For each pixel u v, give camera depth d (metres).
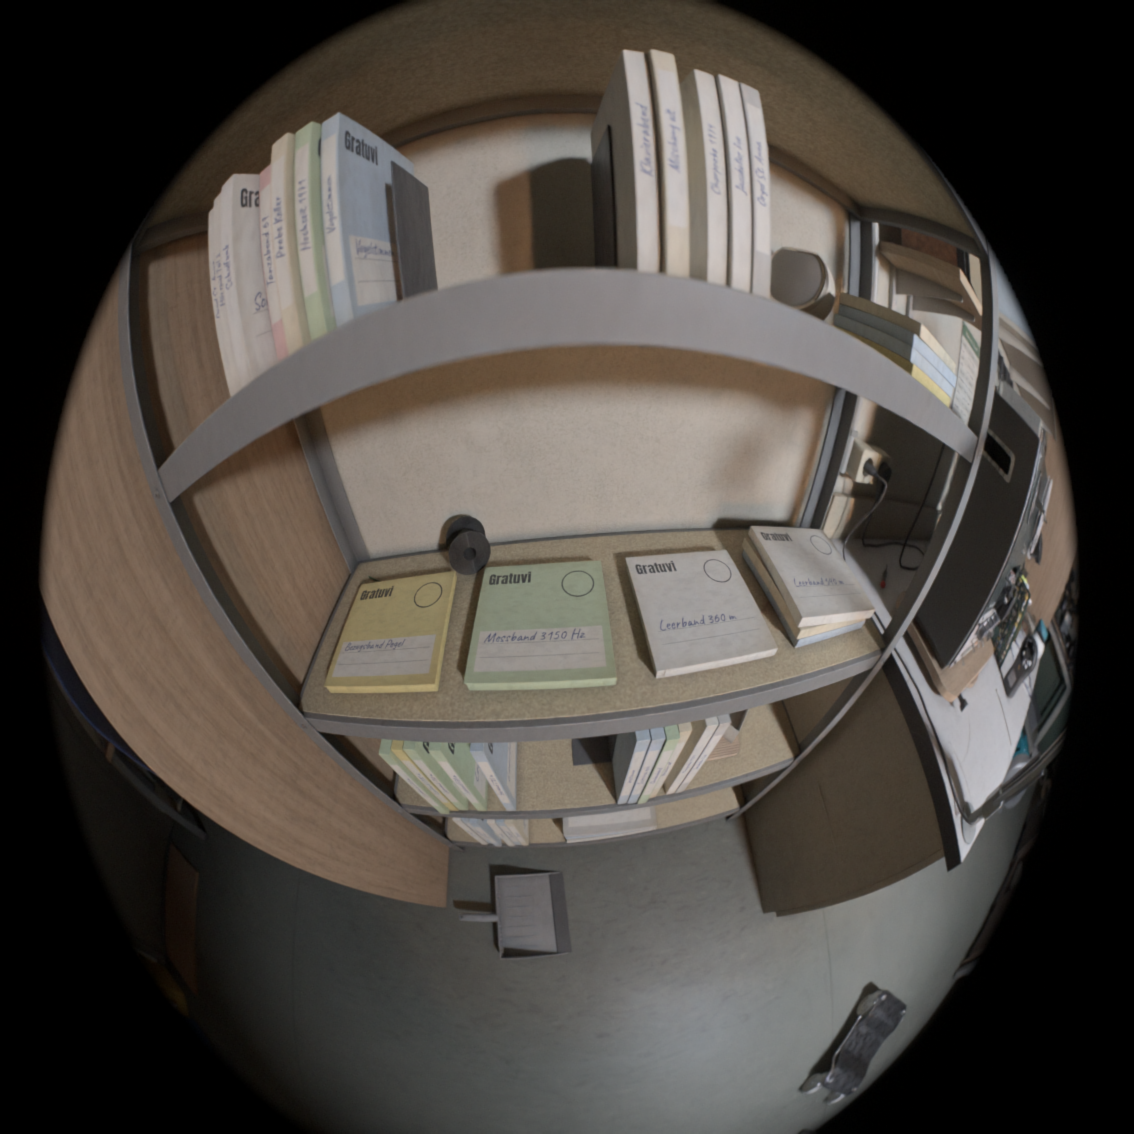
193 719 0.186
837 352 0.125
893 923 0.387
